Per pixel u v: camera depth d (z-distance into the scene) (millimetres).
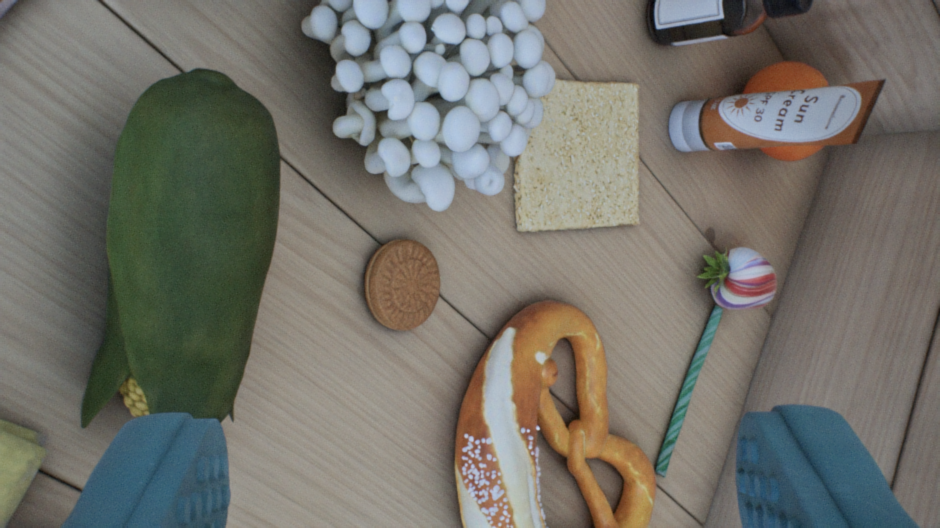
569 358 650
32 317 421
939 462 690
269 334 497
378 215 541
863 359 759
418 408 563
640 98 695
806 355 786
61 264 428
